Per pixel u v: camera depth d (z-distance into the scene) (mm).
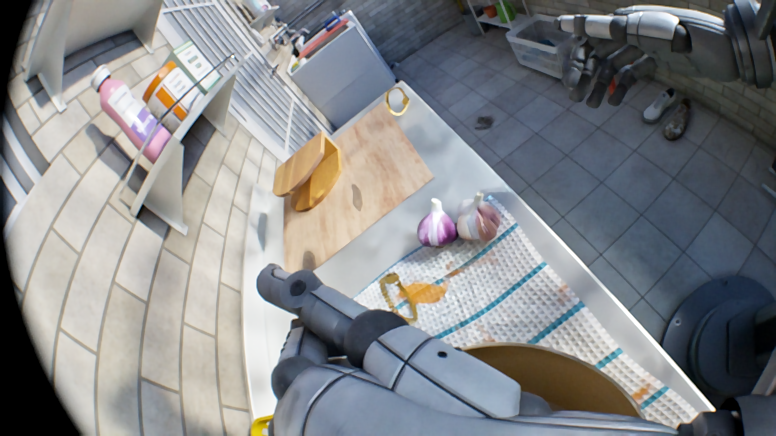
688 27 139
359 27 2225
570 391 176
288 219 558
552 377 181
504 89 1990
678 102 1291
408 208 427
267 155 842
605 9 1427
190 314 268
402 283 346
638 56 221
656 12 154
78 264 102
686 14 140
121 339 123
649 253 959
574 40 228
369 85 1970
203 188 463
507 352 168
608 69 241
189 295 288
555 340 235
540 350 145
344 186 533
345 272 400
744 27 105
